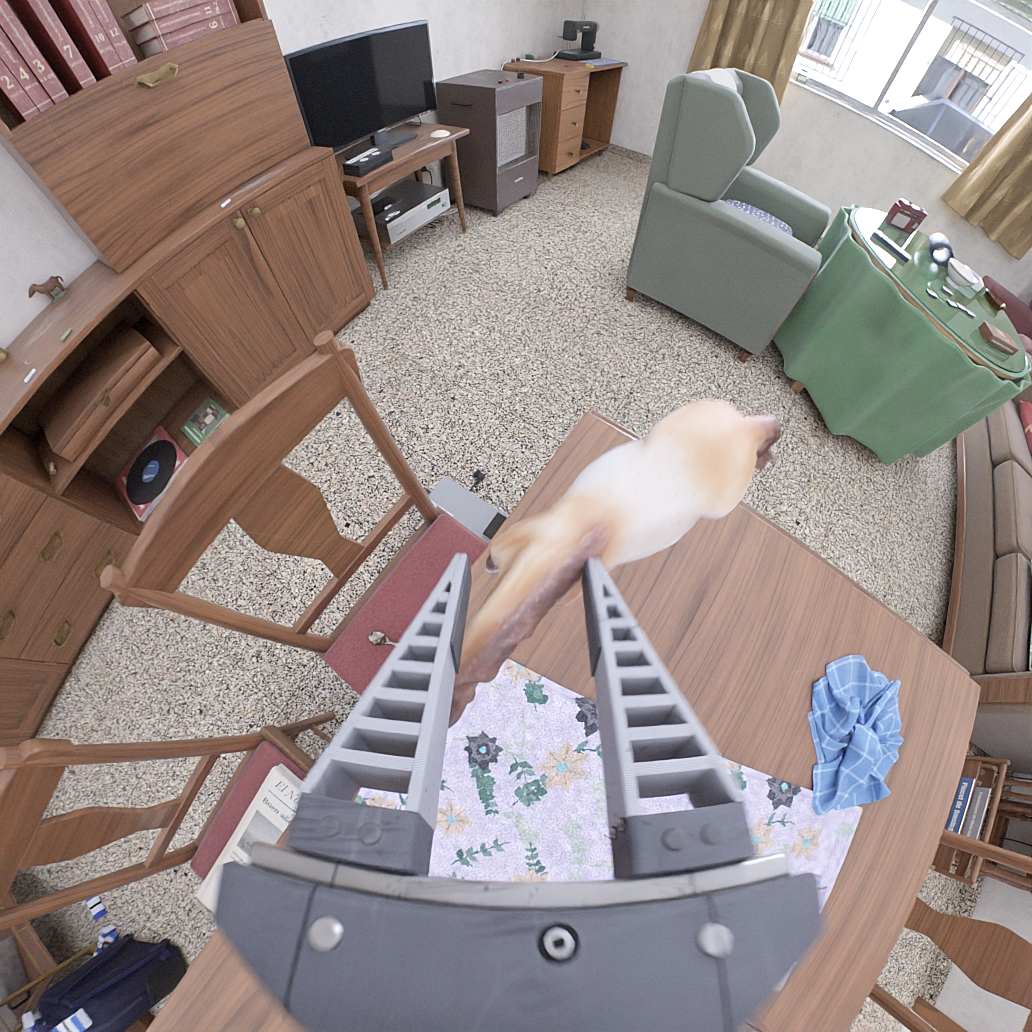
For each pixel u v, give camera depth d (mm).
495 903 56
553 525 154
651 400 1529
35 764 232
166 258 750
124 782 894
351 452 1396
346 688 1110
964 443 1418
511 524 517
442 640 105
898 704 431
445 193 1608
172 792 914
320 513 543
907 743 413
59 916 630
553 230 1954
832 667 456
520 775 405
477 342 1602
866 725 400
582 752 417
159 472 1214
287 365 1411
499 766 408
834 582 503
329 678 1117
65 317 667
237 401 1282
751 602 490
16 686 751
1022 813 741
